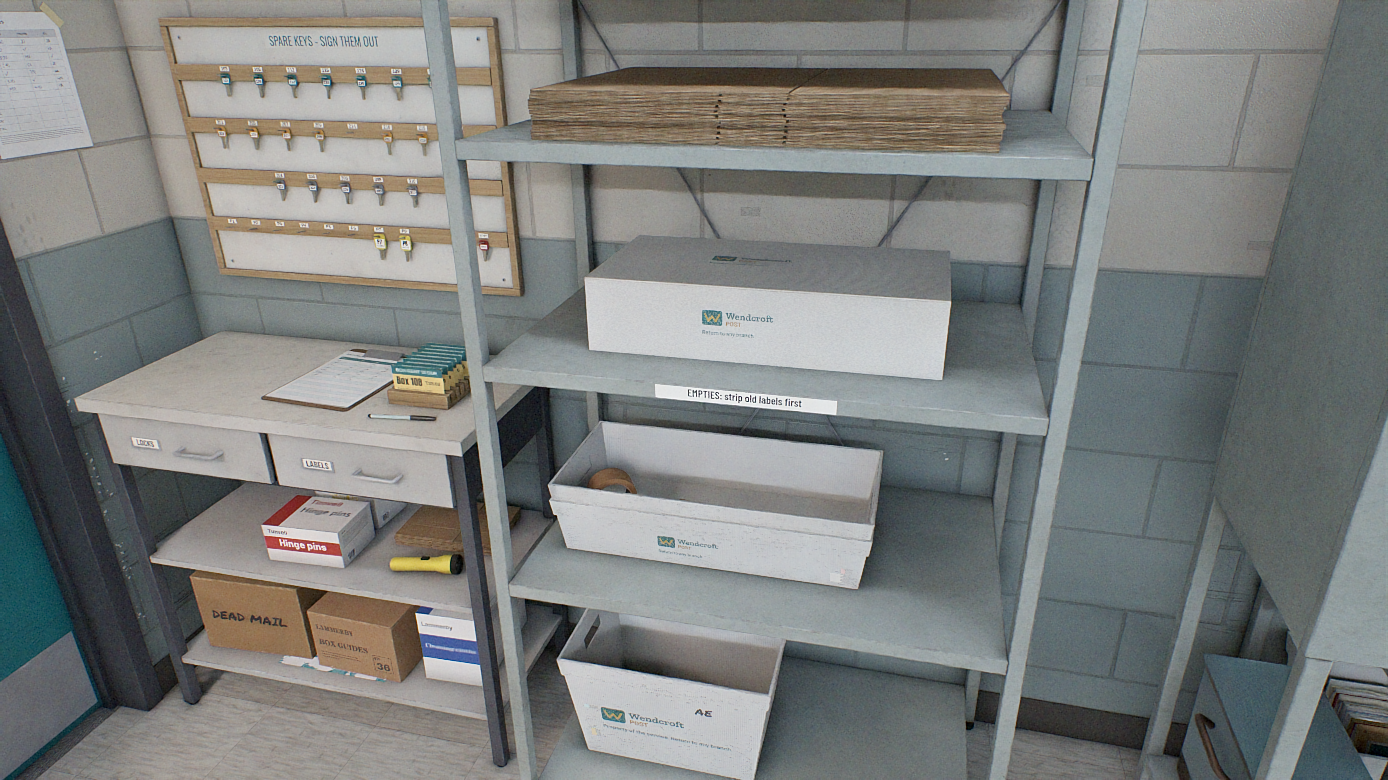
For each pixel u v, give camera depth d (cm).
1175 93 158.7
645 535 174.2
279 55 197.5
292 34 194.7
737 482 195.1
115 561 216.6
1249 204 162.9
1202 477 185.4
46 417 196.0
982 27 162.0
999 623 158.5
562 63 183.9
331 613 215.0
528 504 233.3
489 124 191.6
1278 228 135.5
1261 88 155.2
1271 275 136.4
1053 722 219.0
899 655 154.4
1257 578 191.3
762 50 173.1
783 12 169.4
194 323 234.7
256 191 213.3
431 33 130.7
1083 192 169.0
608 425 199.2
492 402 157.1
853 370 147.3
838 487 189.5
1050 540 199.9
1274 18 150.7
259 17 196.8
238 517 229.6
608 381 146.8
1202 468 184.7
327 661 221.5
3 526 202.2
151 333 221.9
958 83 134.2
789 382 144.0
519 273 204.4
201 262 228.0
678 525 170.1
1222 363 175.2
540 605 246.7
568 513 175.7
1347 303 111.8
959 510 193.6
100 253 206.3
